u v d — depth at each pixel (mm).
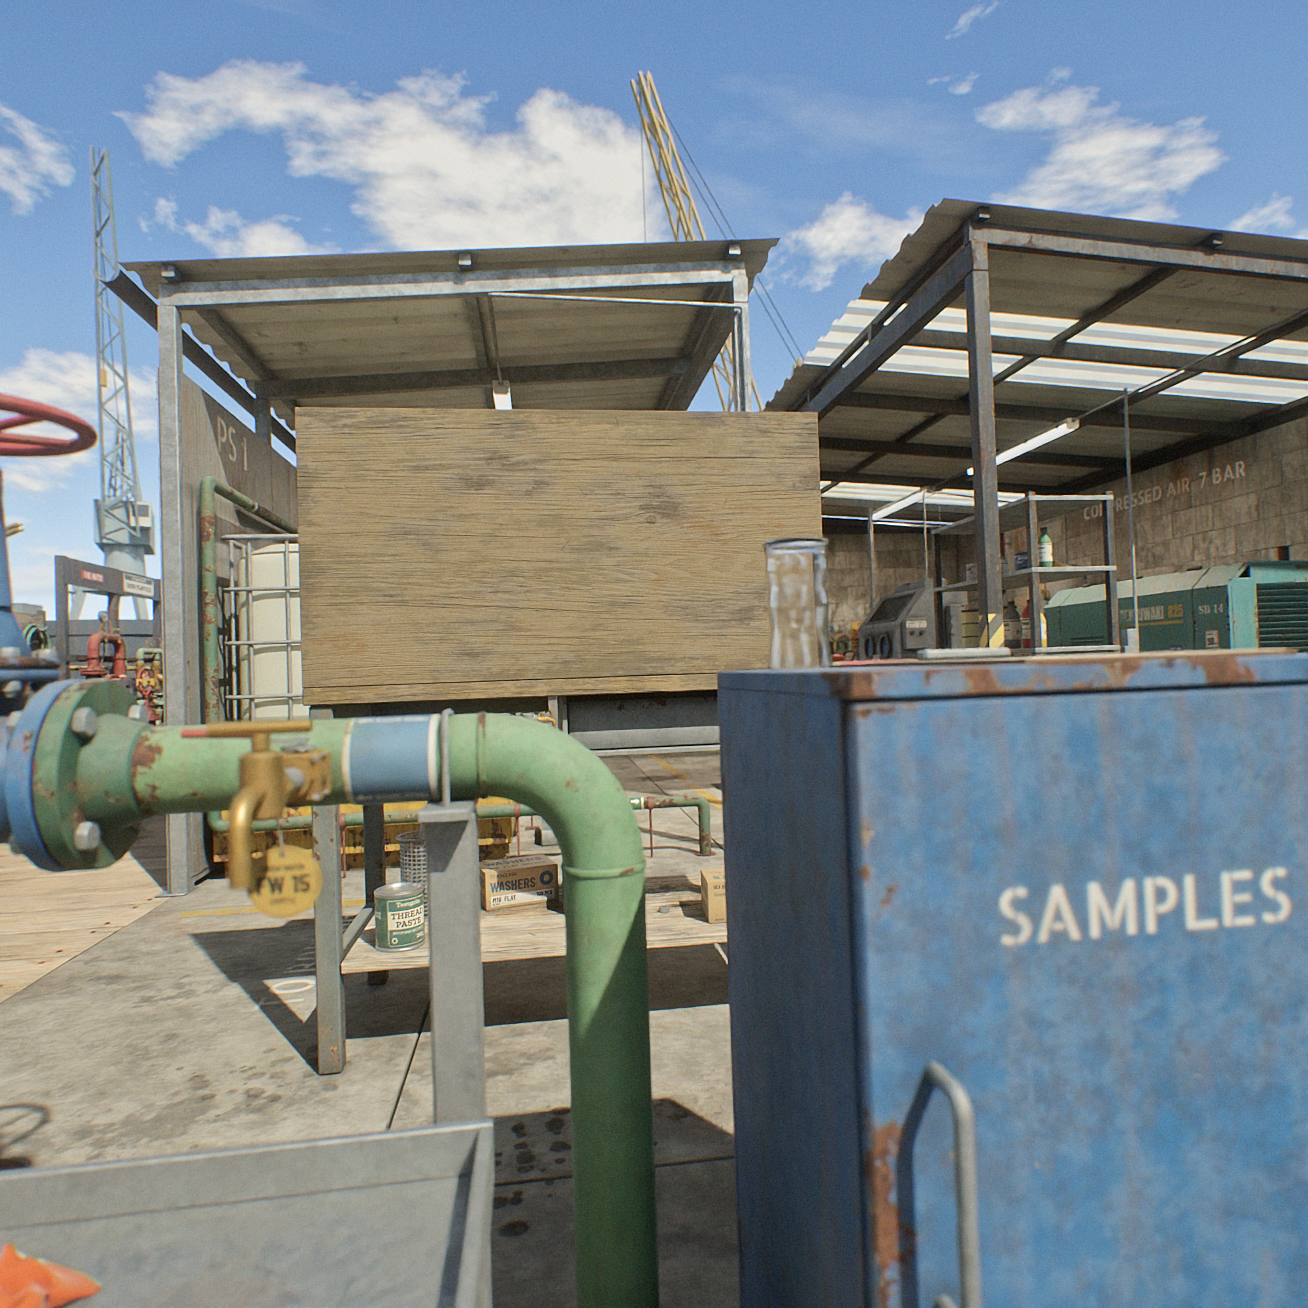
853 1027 598
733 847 955
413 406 5587
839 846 611
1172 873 612
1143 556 7829
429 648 1873
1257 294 4617
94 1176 735
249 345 4423
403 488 1874
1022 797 597
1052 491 8924
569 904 884
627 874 873
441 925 861
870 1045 577
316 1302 627
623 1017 867
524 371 4922
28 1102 1757
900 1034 580
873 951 579
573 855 875
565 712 1961
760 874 838
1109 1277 597
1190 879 614
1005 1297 586
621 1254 859
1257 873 622
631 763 7668
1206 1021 613
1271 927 622
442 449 1888
